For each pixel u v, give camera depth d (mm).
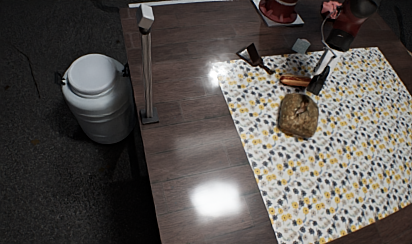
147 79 662
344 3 706
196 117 873
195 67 983
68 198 1515
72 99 1269
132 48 1006
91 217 1474
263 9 1167
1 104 1792
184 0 1191
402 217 746
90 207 1502
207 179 768
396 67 1110
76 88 1230
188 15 1133
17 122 1733
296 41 1048
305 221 726
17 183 1527
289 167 808
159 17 1111
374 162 841
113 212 1500
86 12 2346
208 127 857
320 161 827
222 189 757
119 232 1448
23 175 1556
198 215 715
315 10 1254
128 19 1089
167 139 823
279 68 1018
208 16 1141
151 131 833
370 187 793
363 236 712
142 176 1621
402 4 3141
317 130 886
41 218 1442
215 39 1069
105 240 1420
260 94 943
